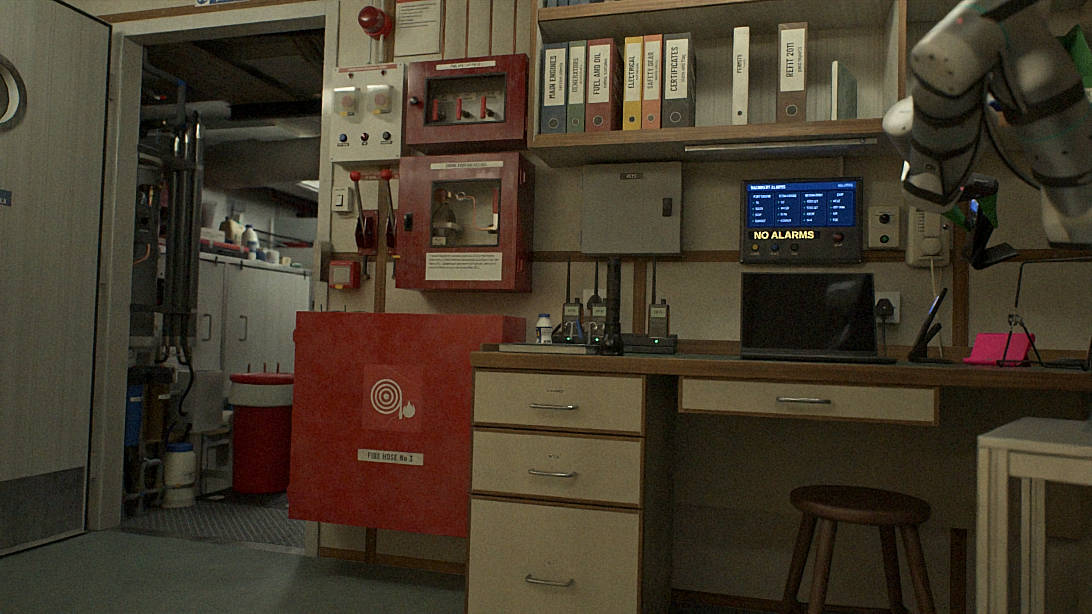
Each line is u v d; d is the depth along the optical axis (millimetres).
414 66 2454
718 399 1647
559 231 2446
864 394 1566
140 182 3216
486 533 1779
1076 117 1131
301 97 4004
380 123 2553
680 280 2332
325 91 2695
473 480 1793
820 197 2193
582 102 2199
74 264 2763
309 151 4067
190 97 4183
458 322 2266
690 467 2265
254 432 3618
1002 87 1146
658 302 2348
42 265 2639
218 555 2622
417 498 2278
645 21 2210
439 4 2591
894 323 2159
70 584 2287
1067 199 1218
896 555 1767
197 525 3011
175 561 2541
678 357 1788
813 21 2176
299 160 4089
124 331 2992
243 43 3480
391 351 2323
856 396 1570
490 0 2499
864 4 2059
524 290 2378
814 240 2193
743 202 2250
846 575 2166
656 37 2151
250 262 4313
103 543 2725
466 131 2394
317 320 2400
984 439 1129
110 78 2938
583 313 2279
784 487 2189
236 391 3624
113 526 2956
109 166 2950
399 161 2564
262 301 4428
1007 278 2085
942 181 1357
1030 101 1127
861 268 2190
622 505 1692
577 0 2226
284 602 2188
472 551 1787
